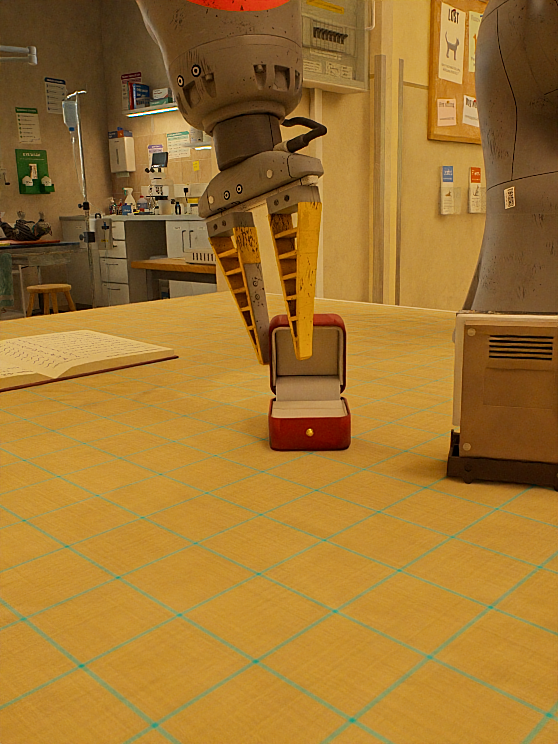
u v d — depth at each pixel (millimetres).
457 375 459
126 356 799
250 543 379
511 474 442
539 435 434
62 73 6436
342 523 400
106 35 6628
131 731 245
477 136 3387
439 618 307
